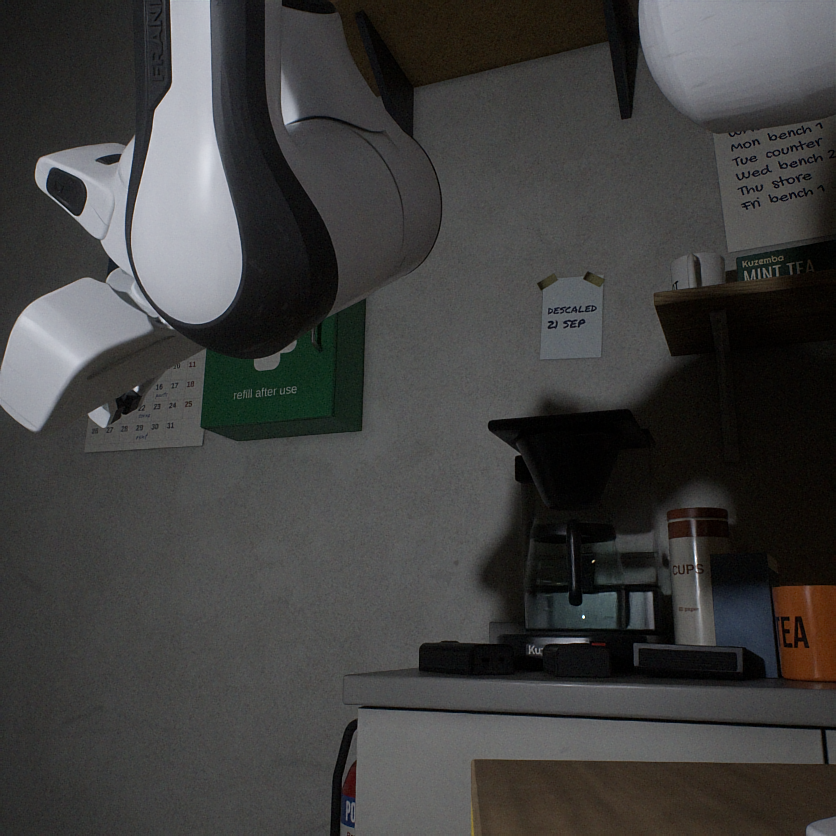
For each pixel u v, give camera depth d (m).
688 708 0.740
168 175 0.343
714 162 1.406
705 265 1.228
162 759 1.525
